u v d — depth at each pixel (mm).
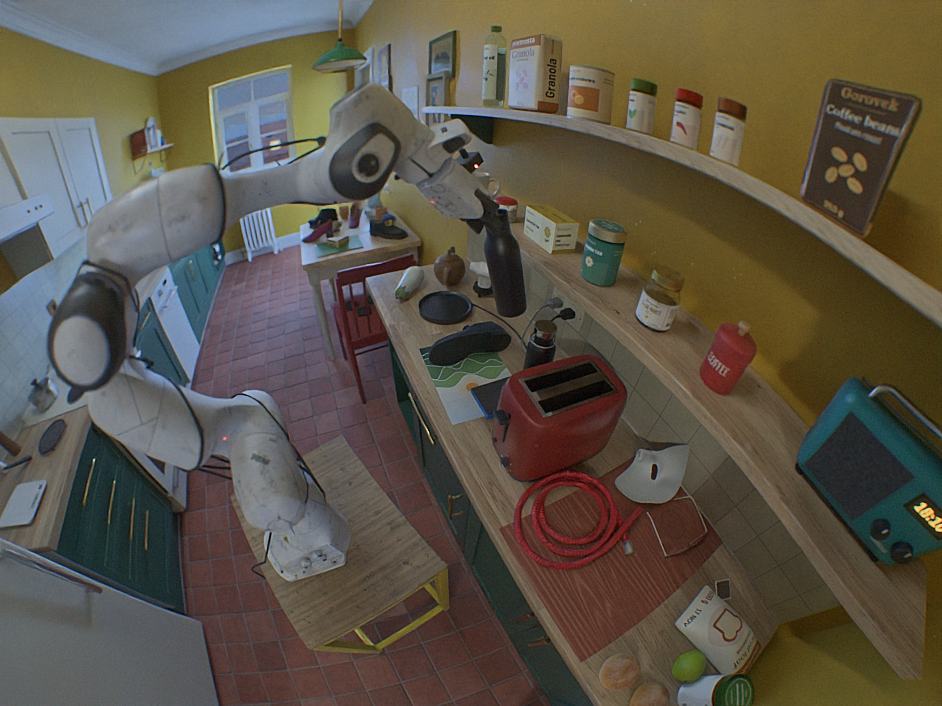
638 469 709
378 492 783
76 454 588
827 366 310
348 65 1540
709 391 424
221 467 436
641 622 445
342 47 1311
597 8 437
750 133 323
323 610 541
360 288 3072
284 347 2434
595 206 753
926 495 103
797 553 340
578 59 580
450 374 960
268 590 1135
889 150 101
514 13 661
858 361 250
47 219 630
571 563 552
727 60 281
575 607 491
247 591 1102
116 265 210
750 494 478
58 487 465
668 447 679
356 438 1859
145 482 1041
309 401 2044
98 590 404
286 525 391
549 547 583
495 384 916
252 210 396
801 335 356
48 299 825
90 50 707
